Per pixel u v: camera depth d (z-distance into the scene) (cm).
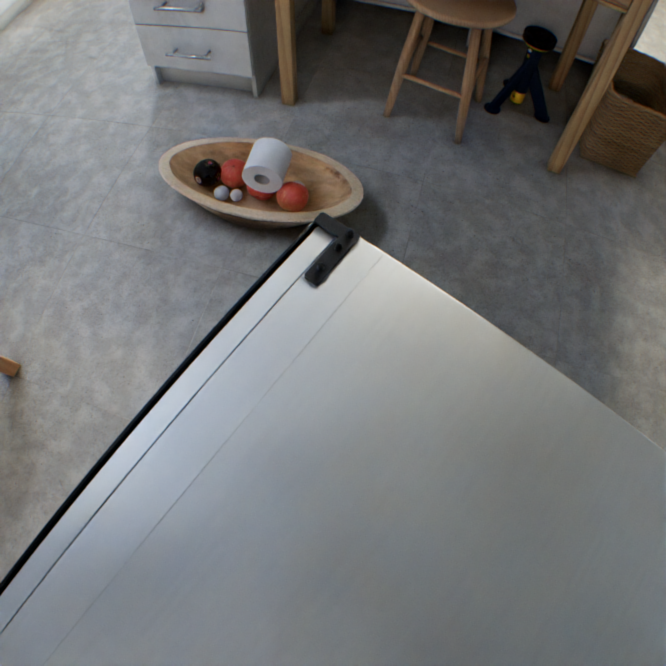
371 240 135.4
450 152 148.9
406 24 176.5
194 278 130.1
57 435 113.4
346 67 163.9
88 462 111.3
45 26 180.9
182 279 130.0
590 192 145.3
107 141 149.6
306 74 162.0
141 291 128.5
